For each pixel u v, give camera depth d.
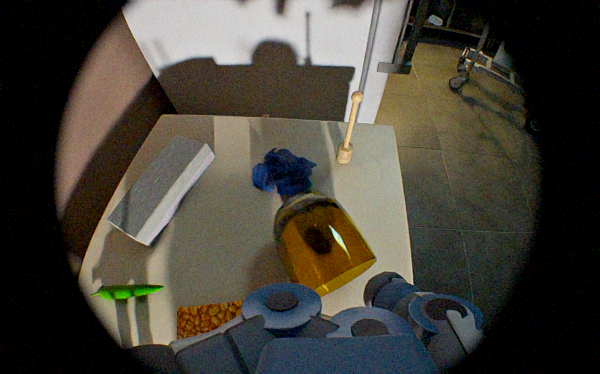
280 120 0.356
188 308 0.200
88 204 0.451
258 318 0.051
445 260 1.078
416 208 1.248
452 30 2.222
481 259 1.061
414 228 1.184
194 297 0.218
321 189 0.282
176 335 0.198
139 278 0.229
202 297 0.218
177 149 0.290
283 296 0.061
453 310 0.065
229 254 0.242
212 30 0.461
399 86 1.875
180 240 0.253
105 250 0.247
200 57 0.524
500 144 1.480
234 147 0.329
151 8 0.415
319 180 0.290
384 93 1.825
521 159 1.398
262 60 0.517
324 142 0.325
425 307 0.070
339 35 0.443
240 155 0.319
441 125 1.600
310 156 0.312
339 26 0.427
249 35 0.466
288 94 0.595
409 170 1.393
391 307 0.084
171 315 0.208
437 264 1.071
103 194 0.495
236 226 0.260
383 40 0.437
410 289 0.087
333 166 0.301
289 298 0.060
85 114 0.421
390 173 0.290
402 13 0.384
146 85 0.602
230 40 0.479
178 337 0.185
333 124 0.345
